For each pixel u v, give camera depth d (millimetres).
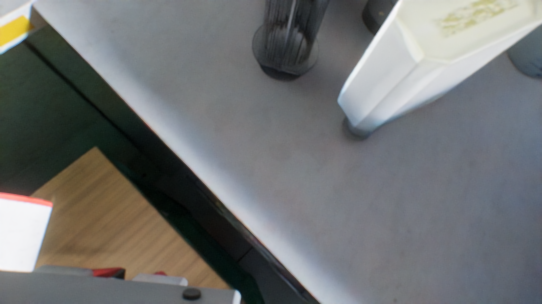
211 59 311
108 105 585
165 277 127
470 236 291
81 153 620
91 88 520
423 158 308
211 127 292
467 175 308
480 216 298
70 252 380
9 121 438
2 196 222
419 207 293
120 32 308
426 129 317
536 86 346
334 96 315
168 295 104
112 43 303
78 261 379
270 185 283
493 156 317
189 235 974
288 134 298
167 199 737
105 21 309
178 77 302
